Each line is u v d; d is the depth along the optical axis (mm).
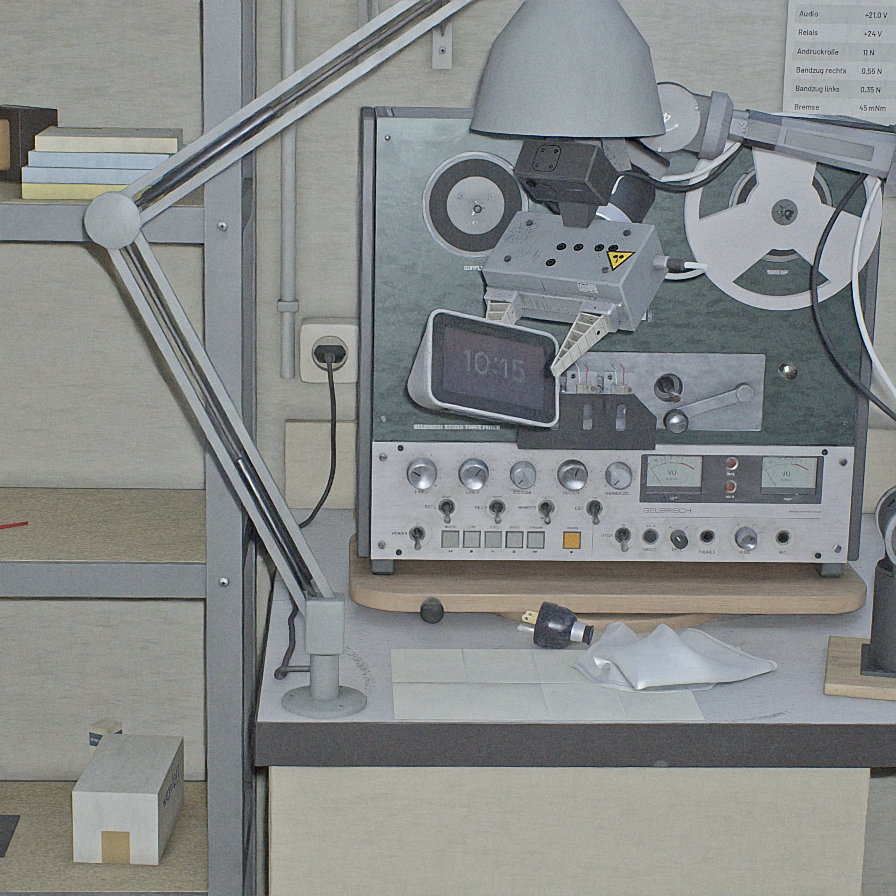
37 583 1985
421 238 1834
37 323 2244
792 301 1844
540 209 1833
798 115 1808
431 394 1526
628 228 1622
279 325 2257
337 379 2224
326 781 1662
